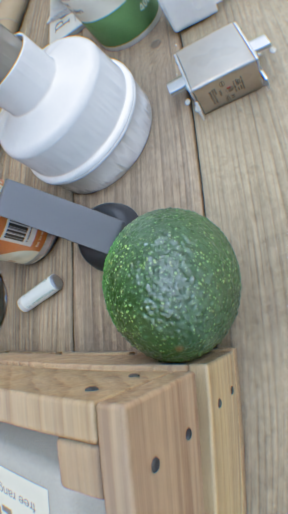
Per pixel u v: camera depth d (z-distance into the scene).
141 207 0.226
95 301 0.234
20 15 0.385
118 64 0.214
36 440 0.163
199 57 0.185
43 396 0.076
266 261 0.174
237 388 0.164
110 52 0.276
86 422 0.068
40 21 0.370
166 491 0.071
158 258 0.121
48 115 0.183
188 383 0.096
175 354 0.119
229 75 0.175
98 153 0.208
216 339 0.123
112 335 0.222
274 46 0.189
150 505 0.064
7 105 0.180
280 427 0.154
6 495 0.150
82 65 0.178
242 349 0.173
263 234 0.178
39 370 0.128
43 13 0.371
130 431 0.063
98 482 0.065
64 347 0.244
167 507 0.070
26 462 0.147
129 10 0.226
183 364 0.122
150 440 0.069
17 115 0.194
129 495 0.059
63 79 0.180
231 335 0.178
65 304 0.250
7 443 0.161
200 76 0.182
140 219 0.147
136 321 0.121
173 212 0.144
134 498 0.059
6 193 0.149
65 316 0.248
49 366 0.157
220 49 0.178
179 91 0.208
